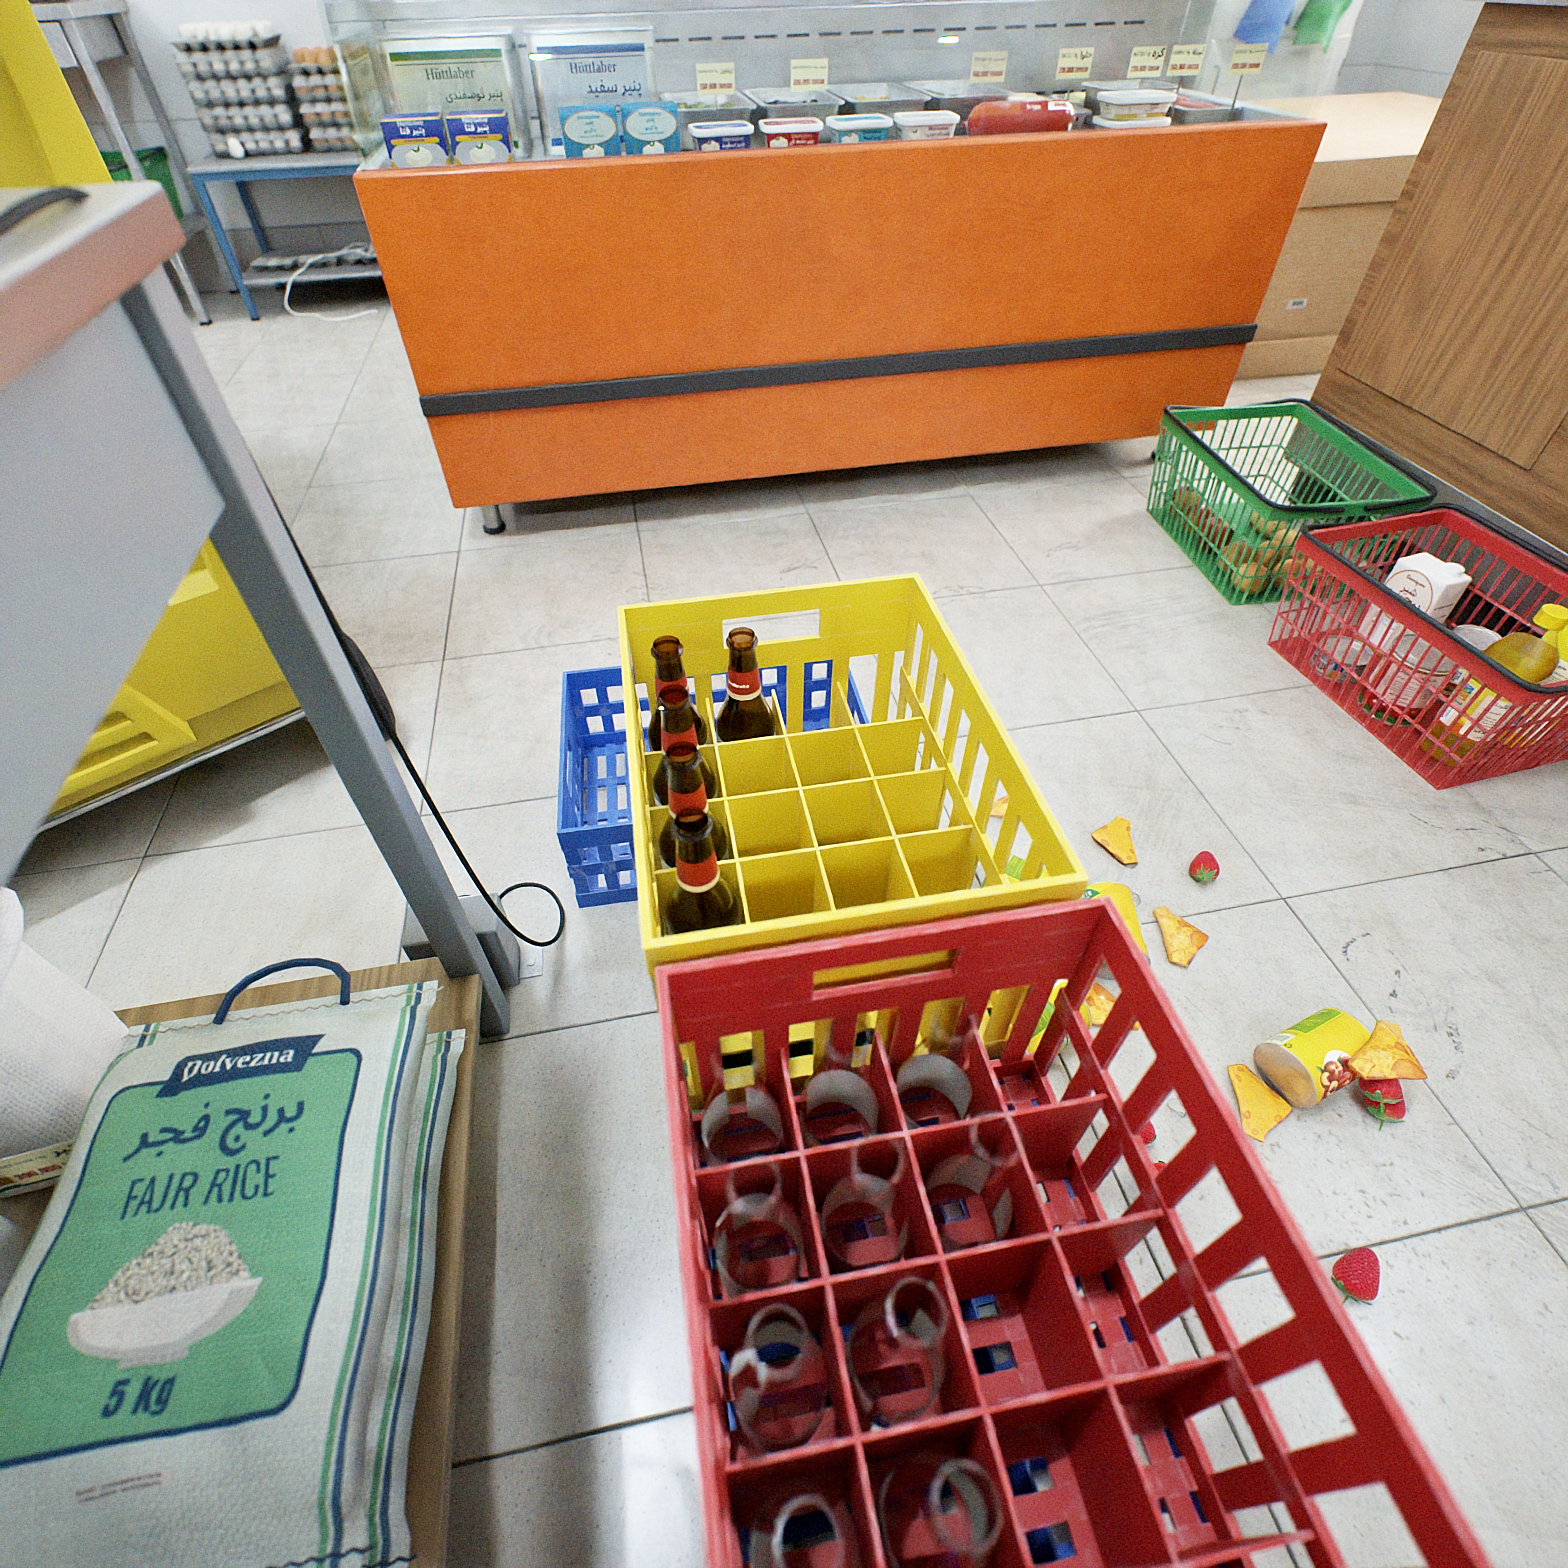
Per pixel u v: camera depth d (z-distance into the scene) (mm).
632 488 1803
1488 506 1454
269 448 2241
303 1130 620
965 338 1714
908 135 1518
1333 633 1557
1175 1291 512
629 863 1096
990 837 1225
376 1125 636
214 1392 513
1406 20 3353
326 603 625
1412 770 1307
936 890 800
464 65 1489
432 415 1612
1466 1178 879
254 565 550
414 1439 630
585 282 1514
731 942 528
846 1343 785
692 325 1598
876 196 1506
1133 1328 572
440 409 1607
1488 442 1433
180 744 1100
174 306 464
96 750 1041
